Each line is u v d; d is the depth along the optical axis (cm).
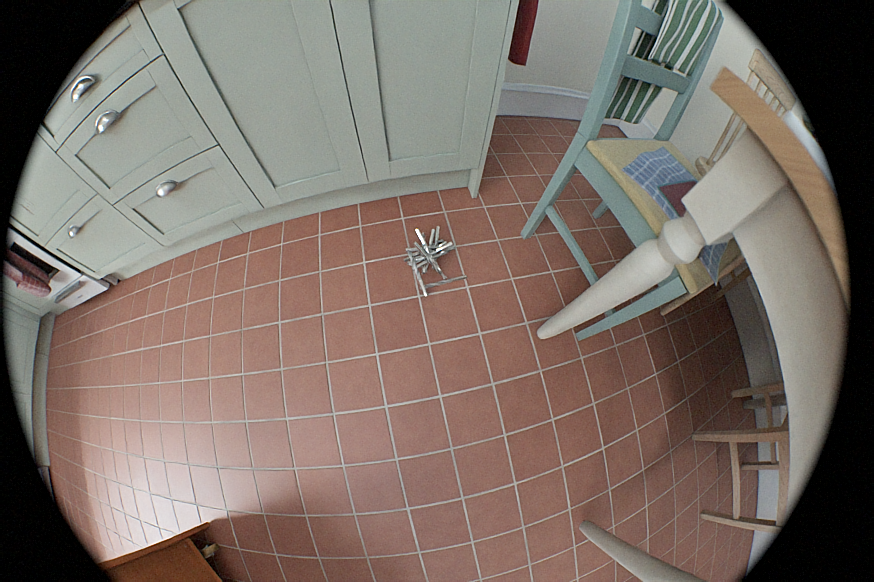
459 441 65.2
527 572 49.0
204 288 81.0
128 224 53.8
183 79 28.8
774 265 12.2
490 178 98.1
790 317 10.5
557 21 66.2
